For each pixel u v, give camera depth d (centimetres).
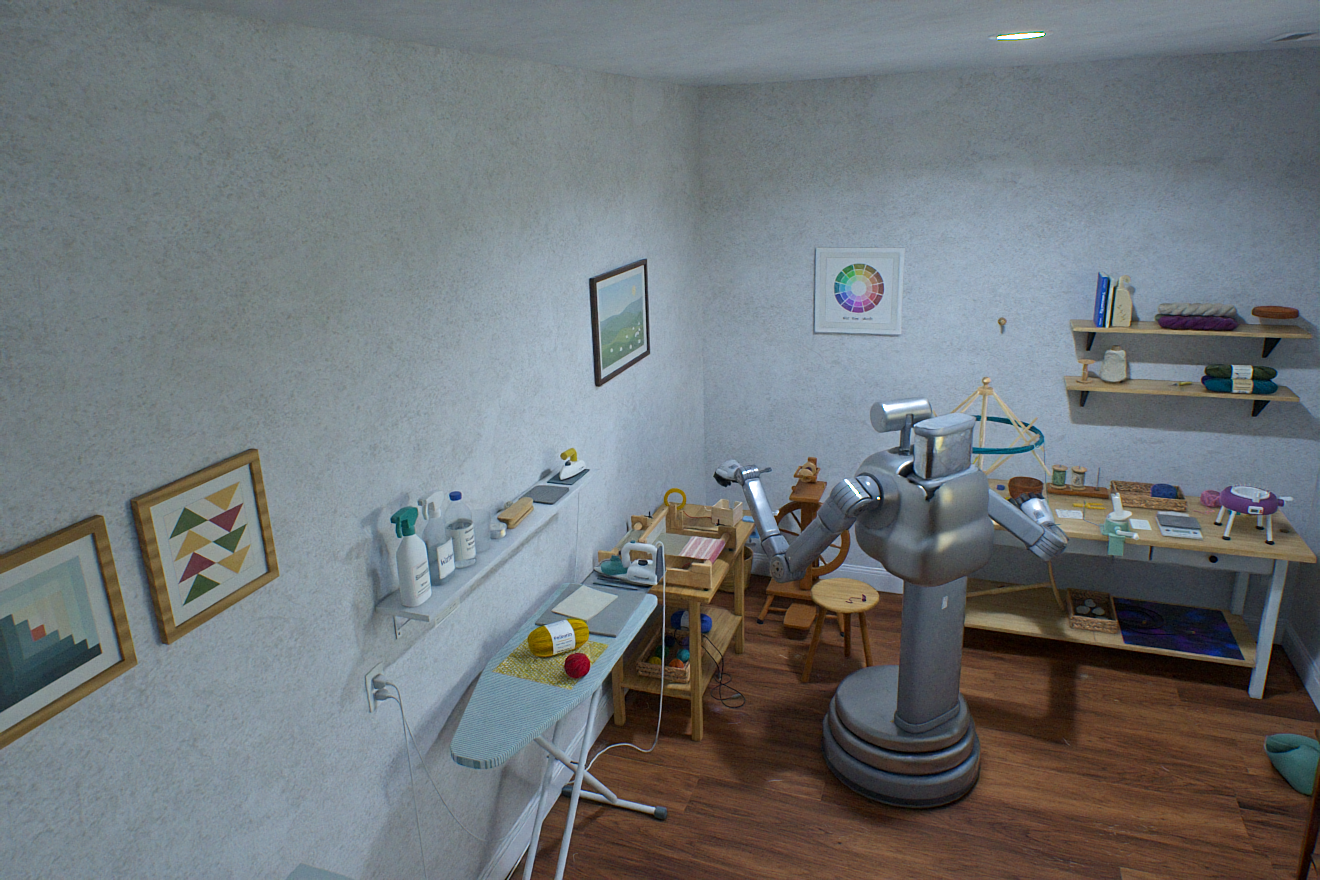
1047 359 437.3
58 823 155.2
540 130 302.8
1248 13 244.8
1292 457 411.9
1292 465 412.8
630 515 410.5
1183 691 402.8
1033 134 411.4
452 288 259.2
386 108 225.3
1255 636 438.7
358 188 217.5
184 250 171.4
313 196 203.1
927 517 307.9
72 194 149.6
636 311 395.5
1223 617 429.6
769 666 434.7
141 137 161.0
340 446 217.9
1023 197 420.4
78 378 152.9
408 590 231.9
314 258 204.9
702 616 423.8
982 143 420.0
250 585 190.4
